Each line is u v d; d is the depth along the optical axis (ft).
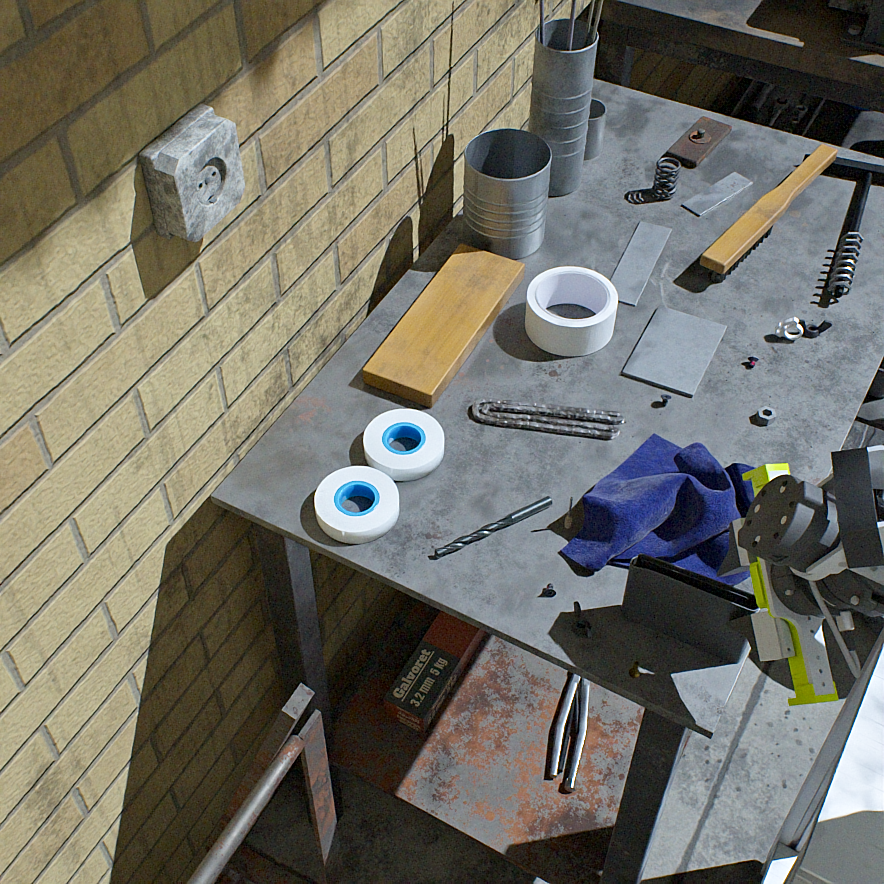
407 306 4.491
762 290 4.531
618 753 5.365
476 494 3.883
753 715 6.258
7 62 2.637
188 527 4.134
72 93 2.846
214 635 4.649
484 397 4.173
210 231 3.568
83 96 2.882
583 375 4.241
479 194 4.465
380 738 5.420
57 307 3.082
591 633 3.530
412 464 3.885
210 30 3.218
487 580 3.658
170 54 3.108
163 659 4.345
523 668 5.653
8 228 2.823
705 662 3.464
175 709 4.592
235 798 4.114
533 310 4.246
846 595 2.796
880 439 7.519
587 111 4.692
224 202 3.363
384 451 3.923
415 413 4.036
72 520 3.501
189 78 3.213
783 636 3.012
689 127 5.240
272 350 4.189
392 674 5.637
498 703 5.532
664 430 4.063
